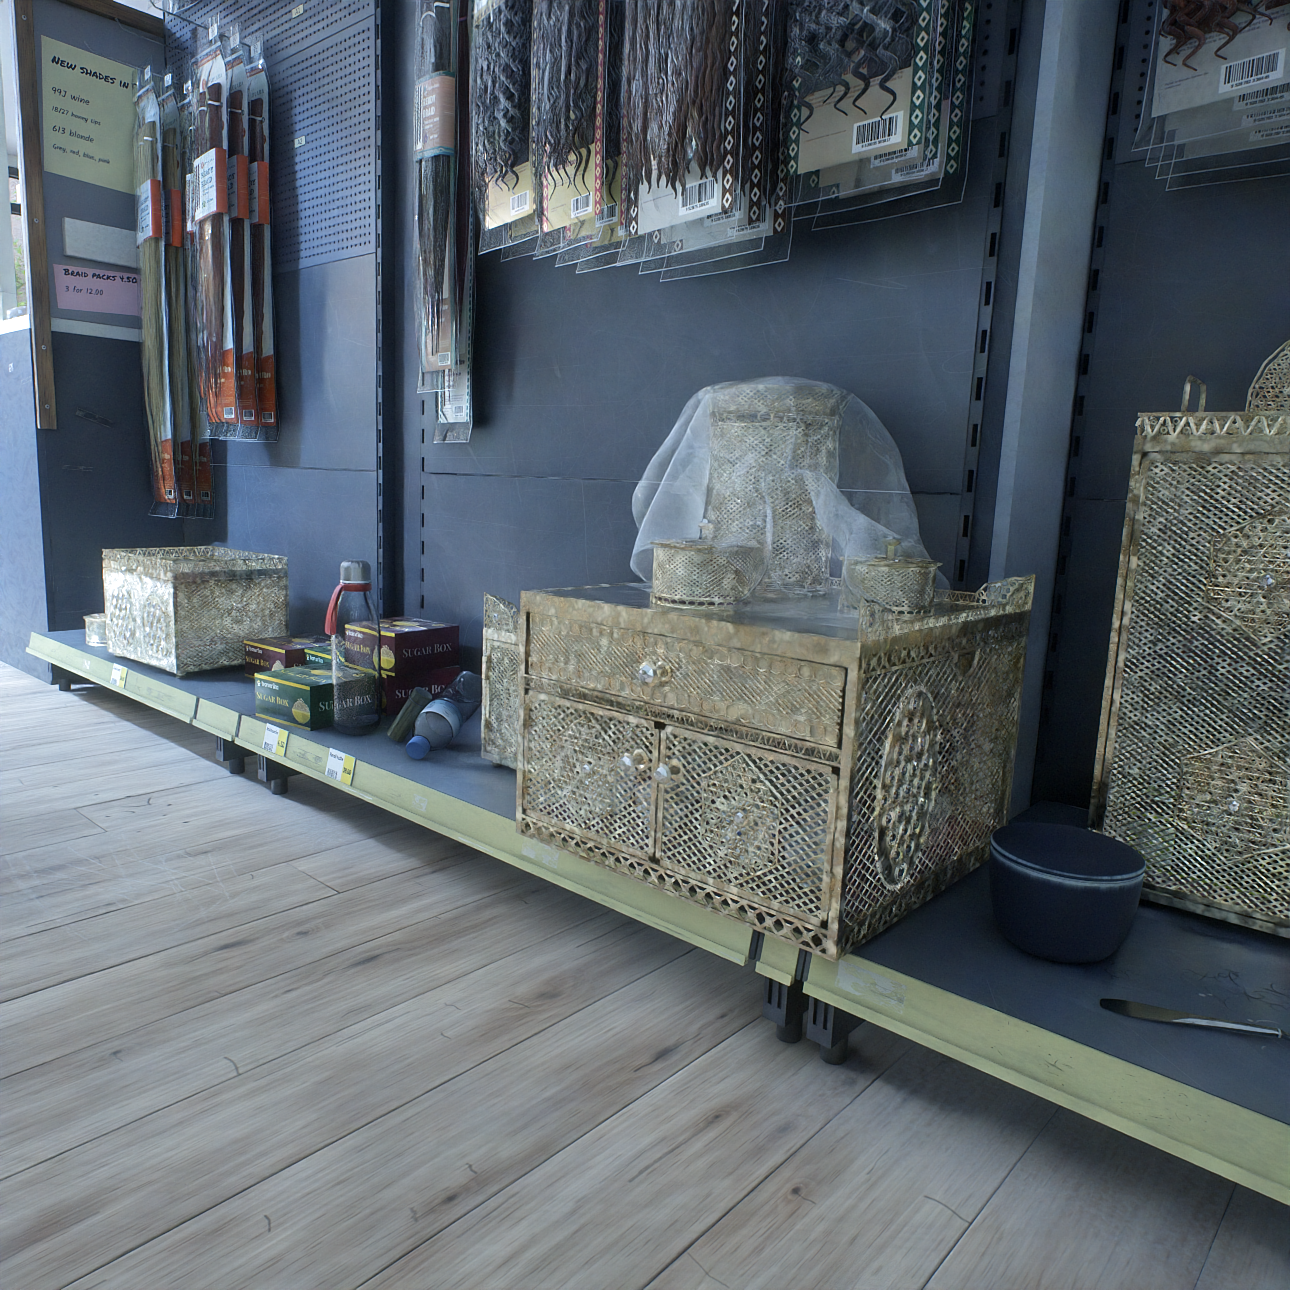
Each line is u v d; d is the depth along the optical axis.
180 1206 0.705
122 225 2.274
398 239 1.767
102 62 2.196
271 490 2.105
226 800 1.563
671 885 0.916
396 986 1.018
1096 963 0.834
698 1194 0.737
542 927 1.164
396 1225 0.695
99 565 2.336
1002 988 0.785
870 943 0.854
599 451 1.442
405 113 1.718
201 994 0.988
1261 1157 0.625
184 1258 0.659
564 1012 0.981
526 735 1.035
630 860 0.949
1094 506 1.203
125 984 1.001
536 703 1.021
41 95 2.118
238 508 2.214
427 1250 0.674
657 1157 0.775
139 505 2.385
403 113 1.722
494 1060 0.896
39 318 2.157
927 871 0.939
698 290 1.293
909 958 0.829
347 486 1.904
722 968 1.083
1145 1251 0.698
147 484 2.393
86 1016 0.941
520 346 1.535
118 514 2.352
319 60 1.828
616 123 1.221
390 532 1.856
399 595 1.874
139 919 1.143
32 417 2.201
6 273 4.263
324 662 1.642
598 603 0.944
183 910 1.171
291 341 1.991
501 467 1.593
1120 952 0.856
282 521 2.087
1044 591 1.236
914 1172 0.770
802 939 0.822
